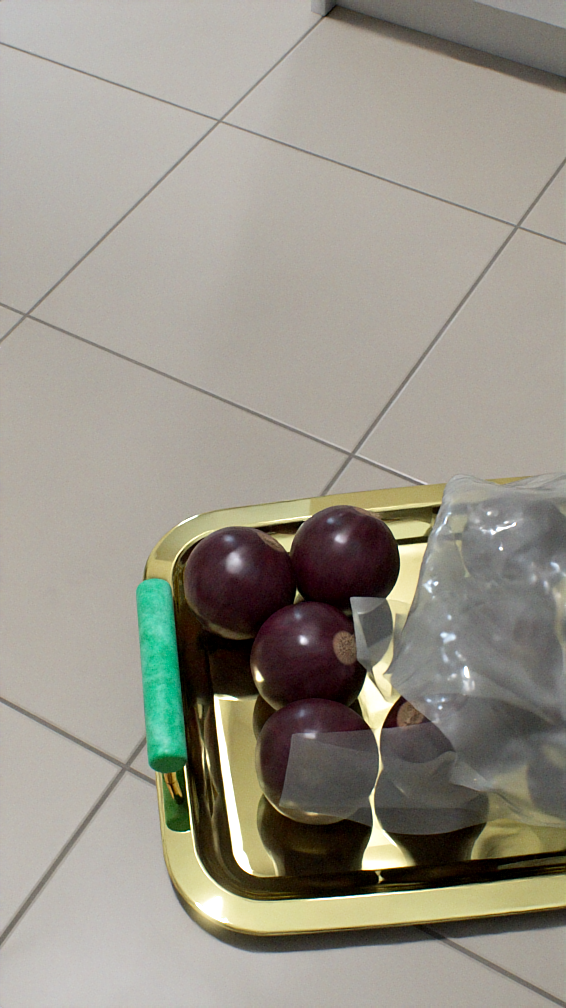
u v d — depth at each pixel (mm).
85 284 1286
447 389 1201
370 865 927
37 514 1116
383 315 1259
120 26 1549
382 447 1160
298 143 1416
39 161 1400
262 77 1488
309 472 1143
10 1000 873
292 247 1317
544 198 1361
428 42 1528
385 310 1263
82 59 1510
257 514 1091
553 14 1391
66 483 1137
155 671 936
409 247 1316
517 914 907
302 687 943
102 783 967
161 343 1237
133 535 1103
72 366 1220
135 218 1344
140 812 953
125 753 982
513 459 1151
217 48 1522
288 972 884
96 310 1264
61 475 1142
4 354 1229
